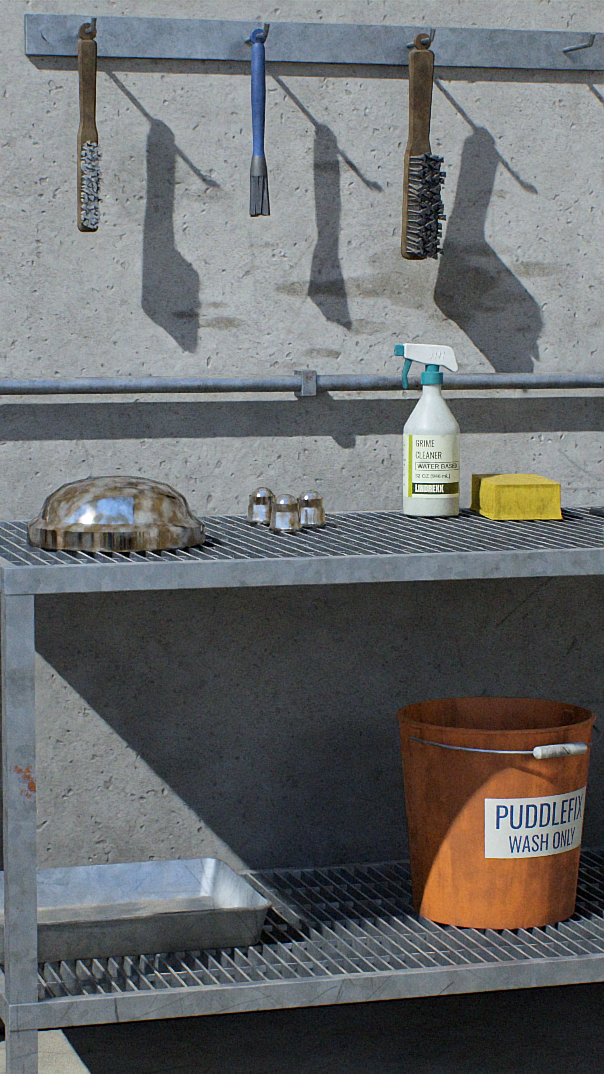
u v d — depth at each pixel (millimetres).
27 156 3713
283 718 3914
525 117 3931
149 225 3776
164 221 3782
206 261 3807
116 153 3751
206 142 3788
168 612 3844
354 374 3856
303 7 3811
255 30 3712
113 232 3761
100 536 3287
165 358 3803
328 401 3884
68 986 3284
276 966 3364
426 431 3758
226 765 3895
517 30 3900
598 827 4088
